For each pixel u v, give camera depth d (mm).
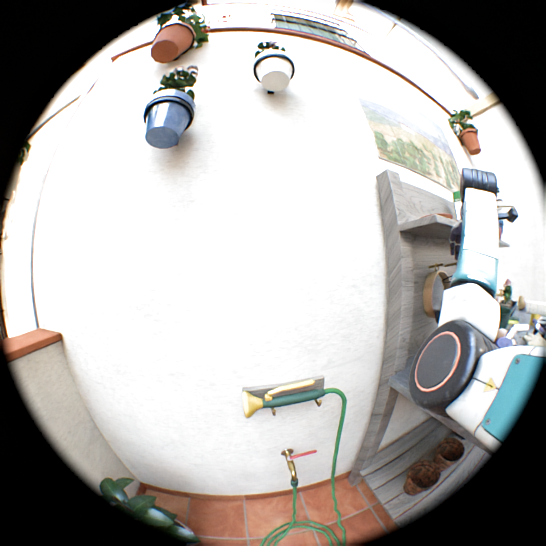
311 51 455
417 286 474
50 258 292
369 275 484
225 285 415
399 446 498
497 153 572
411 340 476
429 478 207
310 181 449
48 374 193
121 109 322
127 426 346
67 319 314
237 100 406
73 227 318
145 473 336
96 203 337
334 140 464
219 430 410
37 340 185
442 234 412
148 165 368
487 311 96
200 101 384
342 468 508
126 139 344
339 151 467
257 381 430
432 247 492
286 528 234
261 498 430
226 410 415
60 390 219
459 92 595
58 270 305
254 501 411
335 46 484
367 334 488
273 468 444
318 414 466
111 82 277
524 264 556
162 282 387
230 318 418
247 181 420
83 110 262
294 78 439
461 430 134
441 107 685
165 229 386
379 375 505
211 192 405
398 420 552
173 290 392
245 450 424
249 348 426
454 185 605
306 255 449
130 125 341
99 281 348
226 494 406
